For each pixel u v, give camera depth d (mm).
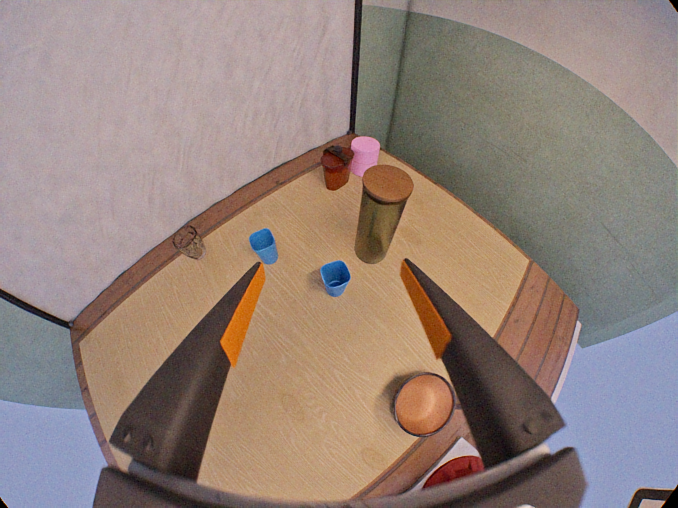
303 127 815
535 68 557
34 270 300
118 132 365
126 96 324
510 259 638
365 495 317
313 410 433
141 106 370
